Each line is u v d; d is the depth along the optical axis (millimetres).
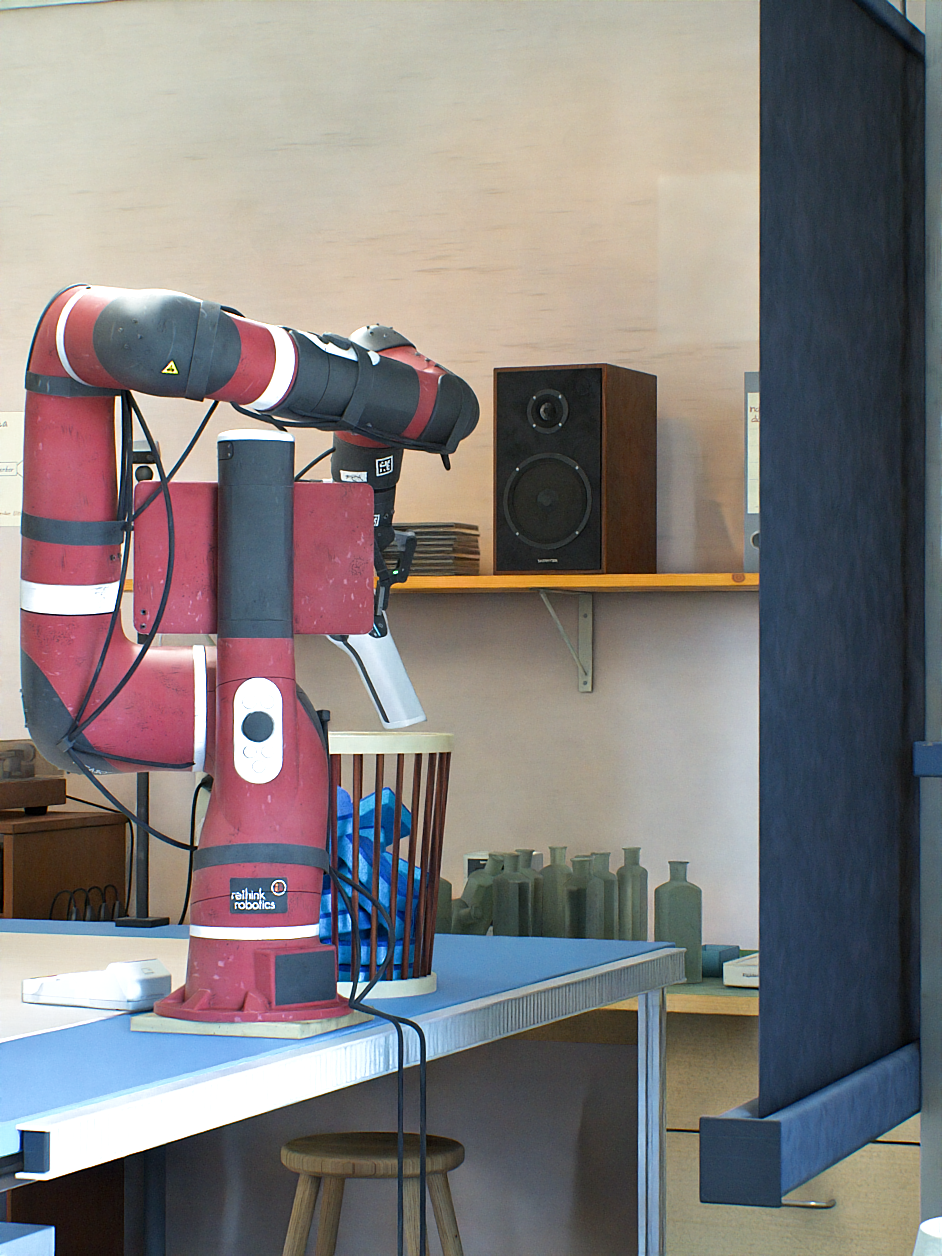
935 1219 2352
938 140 3026
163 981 3381
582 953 4073
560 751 5255
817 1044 2753
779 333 2637
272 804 3181
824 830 2780
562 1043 5245
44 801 5392
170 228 5532
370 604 3270
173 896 5509
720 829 5153
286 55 5456
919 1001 3151
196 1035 3143
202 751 3254
